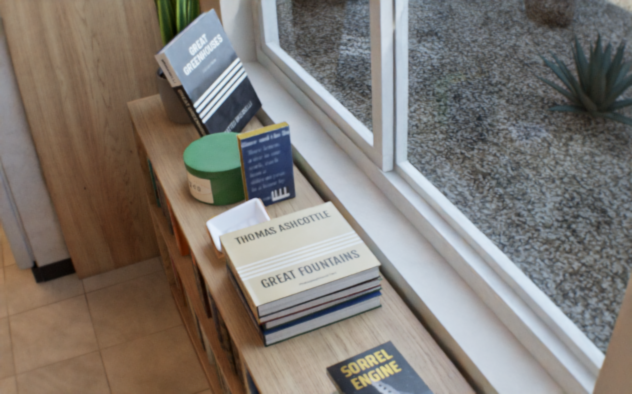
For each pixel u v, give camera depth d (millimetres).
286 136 1422
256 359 1138
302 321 1162
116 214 2420
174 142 1741
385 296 1242
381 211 1401
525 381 1018
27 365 2149
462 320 1138
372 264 1155
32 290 2460
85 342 2233
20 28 1940
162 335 2248
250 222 1371
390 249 1302
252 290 1121
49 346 2220
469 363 1077
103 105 2189
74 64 2075
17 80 2048
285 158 1449
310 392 1073
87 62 2090
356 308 1202
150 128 1812
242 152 1394
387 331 1171
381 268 1328
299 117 1742
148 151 1714
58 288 2464
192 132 1777
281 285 1127
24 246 2362
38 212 2317
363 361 982
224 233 1370
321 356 1135
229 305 1248
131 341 2231
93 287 2461
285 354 1143
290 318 1160
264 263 1174
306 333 1180
